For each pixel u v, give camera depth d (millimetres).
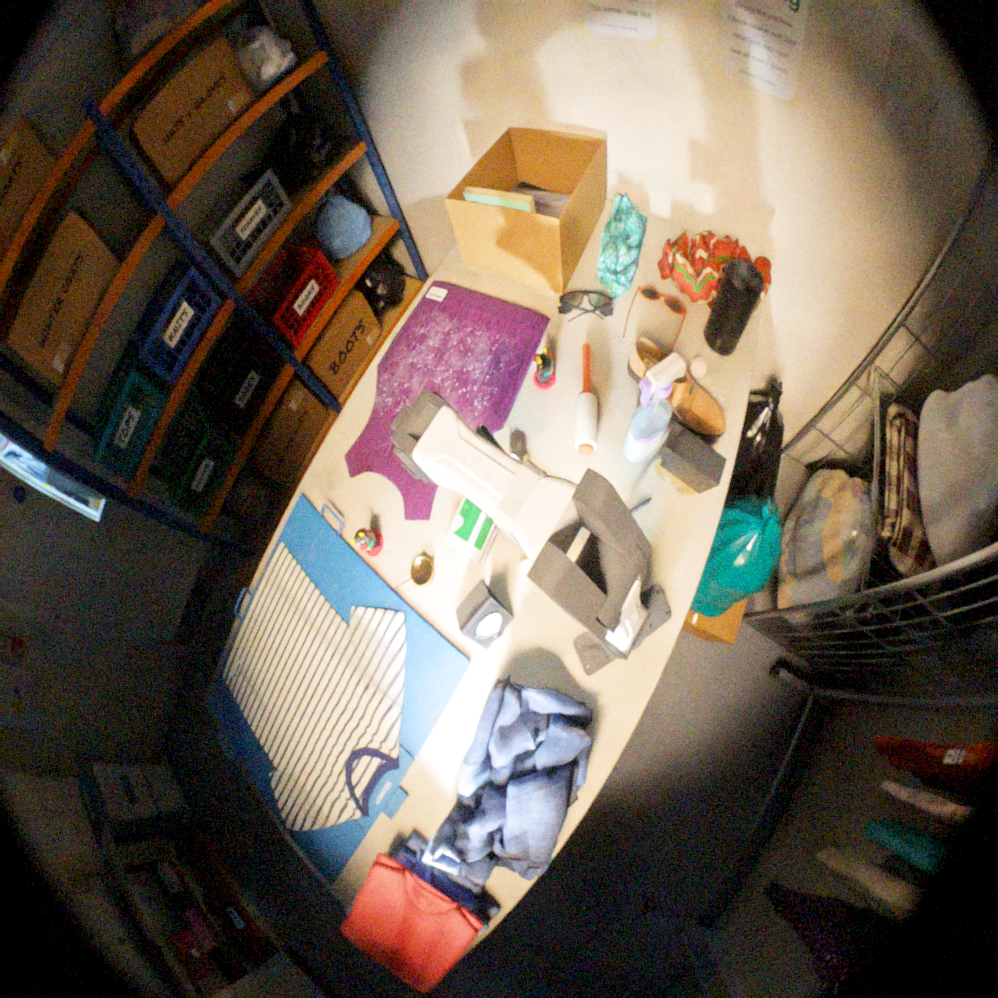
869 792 390
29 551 582
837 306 666
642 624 482
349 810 554
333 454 895
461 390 850
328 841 529
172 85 514
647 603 598
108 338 883
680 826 937
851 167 382
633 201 974
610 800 1073
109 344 896
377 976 788
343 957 847
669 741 1106
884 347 550
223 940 579
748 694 1069
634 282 868
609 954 723
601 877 930
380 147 1396
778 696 1013
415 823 537
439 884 446
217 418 1234
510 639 646
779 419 970
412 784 572
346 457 867
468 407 828
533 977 732
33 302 359
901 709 437
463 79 916
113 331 898
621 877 907
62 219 475
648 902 794
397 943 358
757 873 662
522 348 852
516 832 434
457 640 667
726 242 712
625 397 763
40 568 649
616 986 608
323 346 1663
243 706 684
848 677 795
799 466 1183
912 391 544
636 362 725
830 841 426
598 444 741
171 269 1045
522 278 935
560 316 879
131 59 341
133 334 1002
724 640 992
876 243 439
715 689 1127
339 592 747
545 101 855
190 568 1646
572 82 755
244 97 769
